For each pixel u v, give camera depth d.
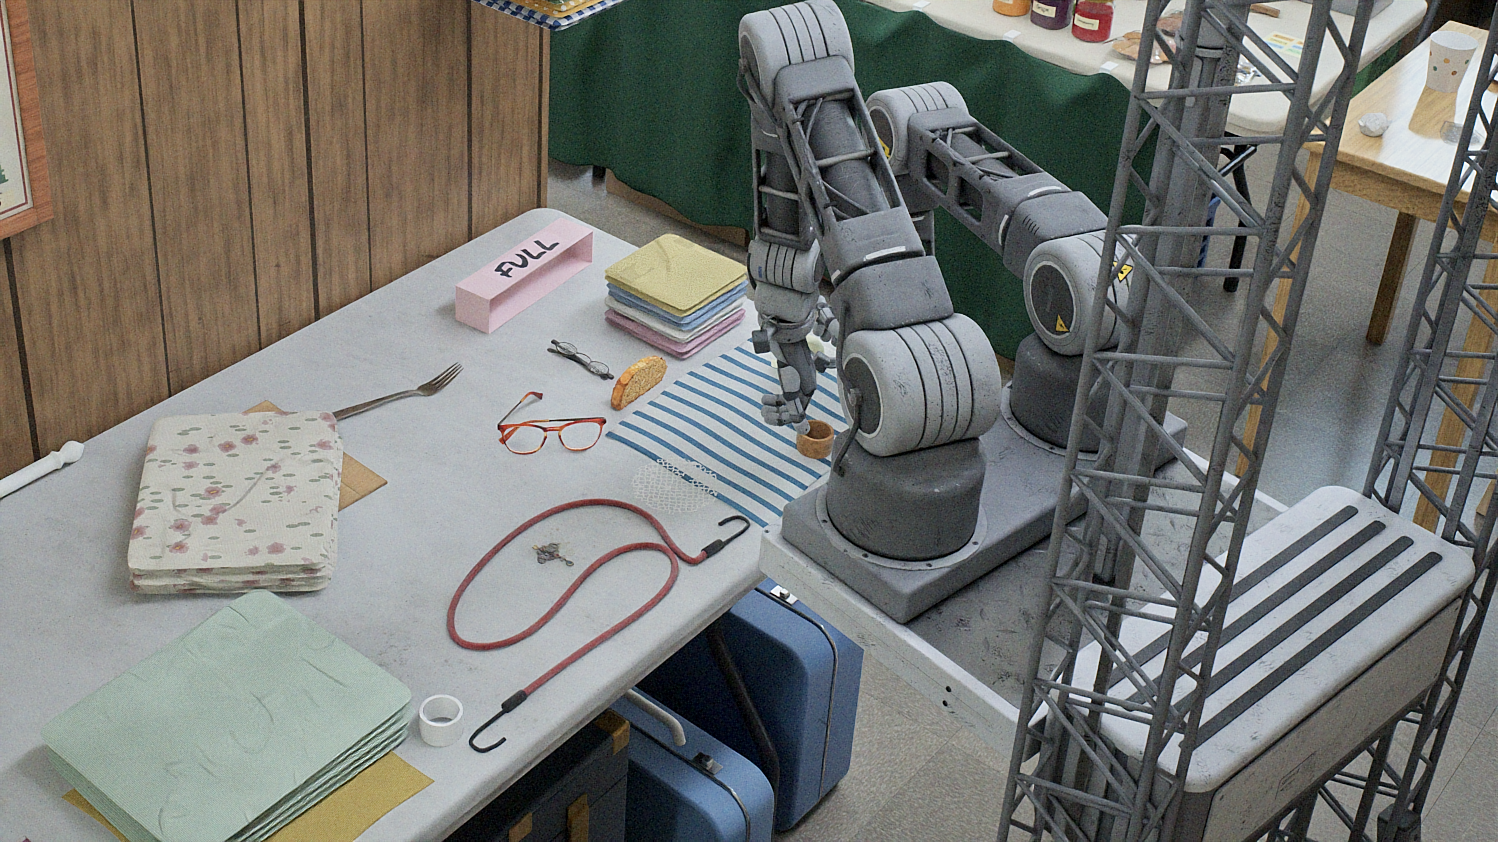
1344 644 1.604
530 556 2.173
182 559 2.080
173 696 1.893
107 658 2.012
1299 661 1.582
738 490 2.286
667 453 2.349
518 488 2.283
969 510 1.717
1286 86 1.144
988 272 3.758
